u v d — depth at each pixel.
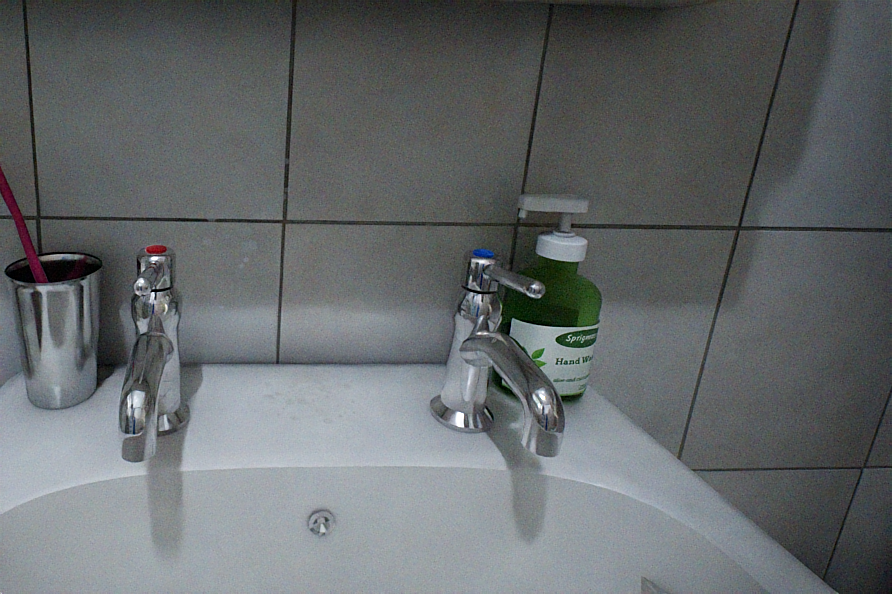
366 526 0.370
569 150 0.452
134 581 0.358
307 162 0.442
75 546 0.342
